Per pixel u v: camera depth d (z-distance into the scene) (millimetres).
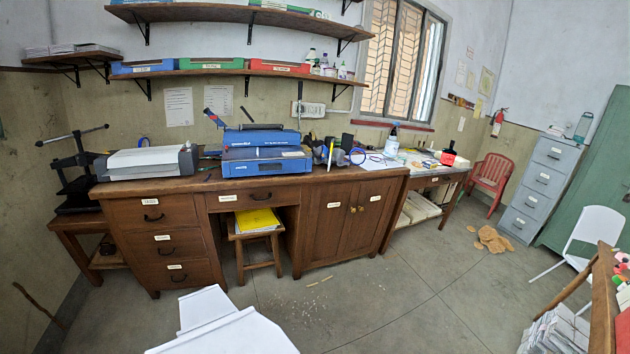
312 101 1369
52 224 603
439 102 1829
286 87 1261
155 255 809
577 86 1222
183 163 754
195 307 559
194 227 835
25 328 364
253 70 919
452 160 1437
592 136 1163
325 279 1294
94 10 604
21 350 318
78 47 528
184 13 734
